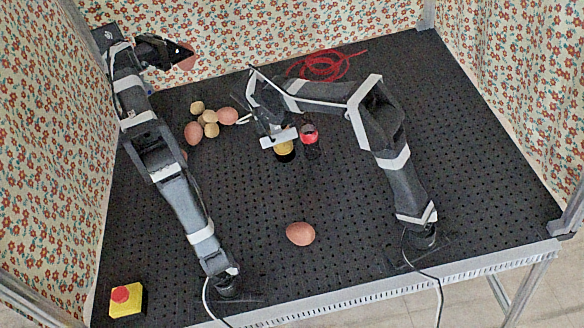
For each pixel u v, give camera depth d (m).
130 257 1.187
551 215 1.066
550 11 0.944
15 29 1.076
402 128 0.858
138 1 1.407
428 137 1.289
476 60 1.386
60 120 1.184
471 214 1.103
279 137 1.053
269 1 1.484
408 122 1.341
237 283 1.037
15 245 0.916
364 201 1.181
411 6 1.590
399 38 1.620
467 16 1.347
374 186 1.207
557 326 1.628
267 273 1.078
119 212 1.299
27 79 1.079
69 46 1.341
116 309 1.033
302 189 1.241
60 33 1.305
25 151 1.003
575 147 0.979
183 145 1.437
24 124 1.046
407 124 1.336
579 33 0.883
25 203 0.964
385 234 1.106
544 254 1.023
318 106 0.874
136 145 0.849
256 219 1.200
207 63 1.620
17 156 0.975
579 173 0.995
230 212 1.230
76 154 1.236
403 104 1.394
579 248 1.805
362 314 1.775
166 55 1.077
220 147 1.403
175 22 1.470
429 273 1.025
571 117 0.957
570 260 1.779
